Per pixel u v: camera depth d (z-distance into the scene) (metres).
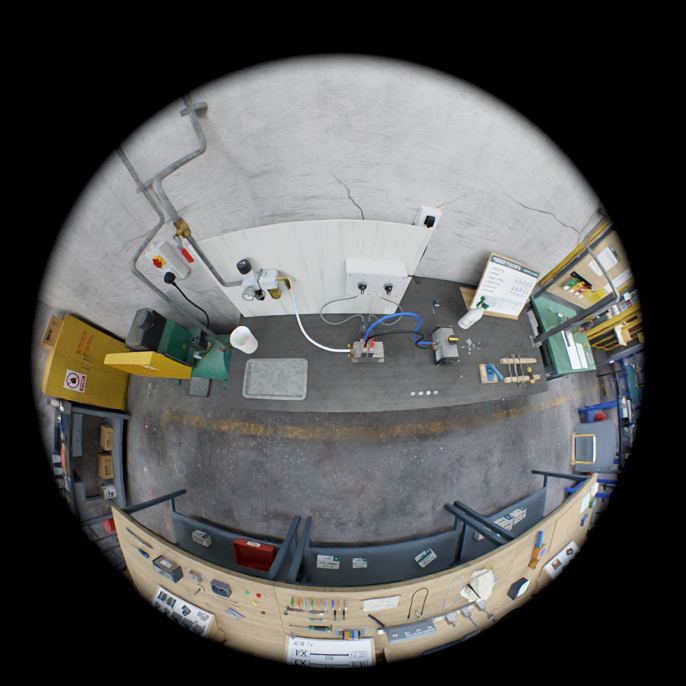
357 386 0.683
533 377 0.634
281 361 0.688
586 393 1.346
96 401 0.933
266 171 0.373
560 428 1.243
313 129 0.258
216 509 1.116
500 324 0.778
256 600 0.347
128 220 0.333
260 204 0.491
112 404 1.159
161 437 1.296
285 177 0.405
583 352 0.675
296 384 0.682
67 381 0.575
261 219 0.555
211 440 1.325
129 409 1.362
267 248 0.434
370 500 1.191
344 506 1.178
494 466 1.212
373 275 0.471
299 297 0.668
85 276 0.432
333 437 1.359
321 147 0.316
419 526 1.088
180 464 1.227
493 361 0.711
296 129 0.253
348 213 0.558
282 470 1.270
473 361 0.711
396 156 0.331
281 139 0.278
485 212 0.442
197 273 0.773
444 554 0.812
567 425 1.239
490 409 1.392
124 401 1.370
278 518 1.131
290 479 1.248
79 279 0.416
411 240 0.407
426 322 0.770
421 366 0.706
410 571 0.782
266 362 0.696
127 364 0.655
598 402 1.261
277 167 0.366
